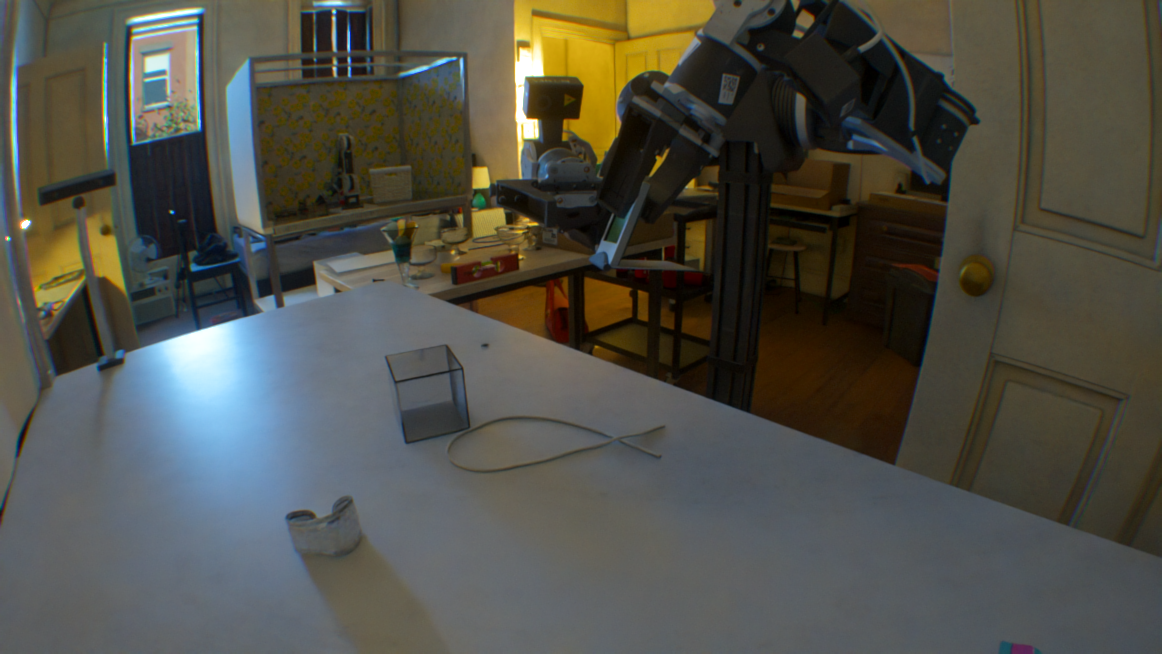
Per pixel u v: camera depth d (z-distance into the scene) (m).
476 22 3.977
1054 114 0.504
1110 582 0.252
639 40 4.167
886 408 2.165
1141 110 0.382
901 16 2.704
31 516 0.347
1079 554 0.298
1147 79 0.355
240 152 2.563
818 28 0.346
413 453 0.538
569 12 3.953
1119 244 0.478
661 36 3.986
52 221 1.844
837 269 3.666
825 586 0.345
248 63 2.095
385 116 3.613
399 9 4.857
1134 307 0.468
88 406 0.599
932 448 0.785
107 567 0.321
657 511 0.447
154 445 0.521
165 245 4.091
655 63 4.119
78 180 0.632
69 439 0.506
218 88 3.880
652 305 2.150
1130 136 0.412
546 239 1.903
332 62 4.693
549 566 0.388
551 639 0.320
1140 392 0.474
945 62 2.593
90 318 2.032
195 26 3.707
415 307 1.016
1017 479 0.672
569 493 0.475
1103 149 0.457
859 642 0.290
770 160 0.641
